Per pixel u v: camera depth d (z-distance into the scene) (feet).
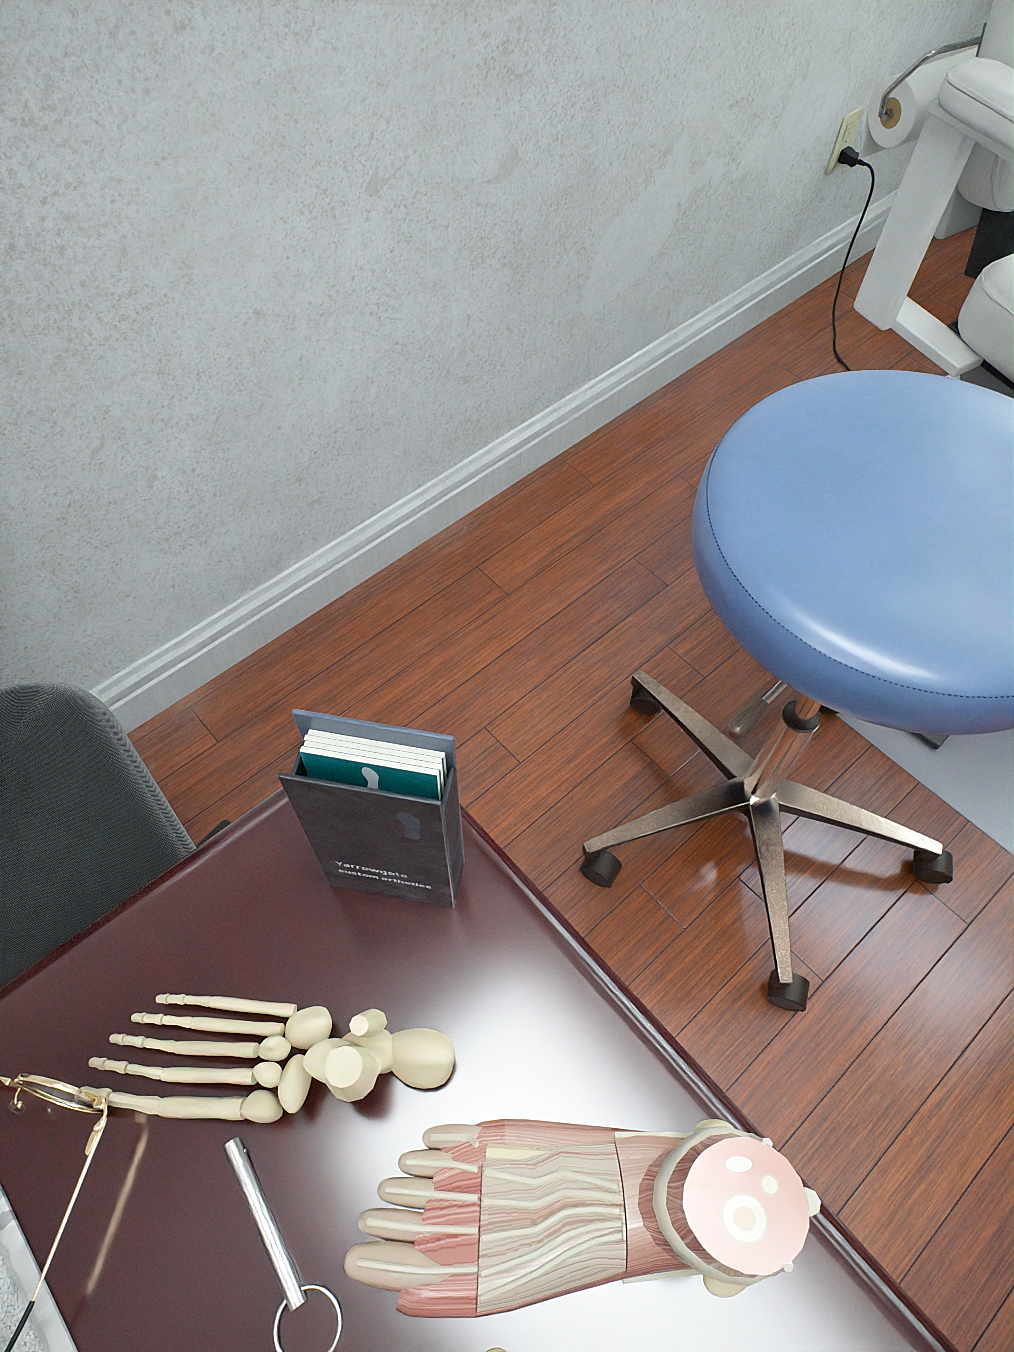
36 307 3.217
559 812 4.765
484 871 1.963
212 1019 1.744
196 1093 1.722
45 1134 1.685
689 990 4.274
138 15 2.859
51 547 3.918
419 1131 1.689
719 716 5.092
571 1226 1.481
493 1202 1.538
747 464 2.762
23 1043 1.770
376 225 3.985
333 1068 1.463
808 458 2.756
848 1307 1.553
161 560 4.403
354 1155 1.667
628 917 4.461
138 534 4.199
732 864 4.615
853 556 2.547
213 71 3.113
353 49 3.402
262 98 3.285
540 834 4.696
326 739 1.521
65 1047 1.766
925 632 2.416
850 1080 4.070
